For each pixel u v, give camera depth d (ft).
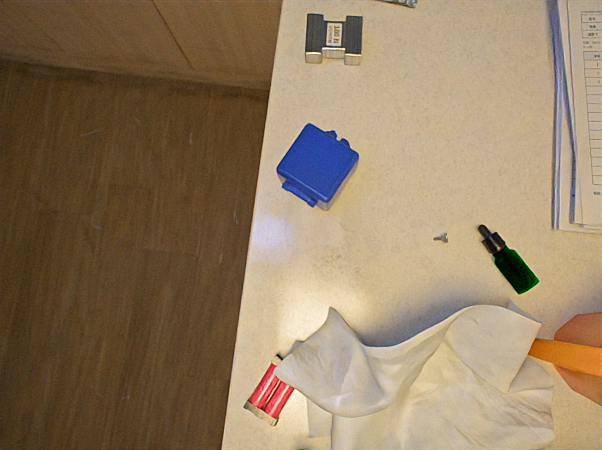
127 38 4.185
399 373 1.329
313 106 1.816
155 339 4.565
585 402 1.666
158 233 4.714
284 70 1.836
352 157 1.585
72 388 4.492
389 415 1.576
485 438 1.555
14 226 4.711
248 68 4.499
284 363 1.529
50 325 4.575
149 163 4.816
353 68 1.840
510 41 1.862
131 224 4.724
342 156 1.587
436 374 1.658
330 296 1.712
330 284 1.719
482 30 1.868
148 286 4.637
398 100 1.822
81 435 4.432
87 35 4.218
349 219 1.754
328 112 1.813
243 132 4.872
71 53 4.611
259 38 3.932
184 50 4.284
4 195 4.755
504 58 1.852
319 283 1.719
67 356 4.534
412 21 1.871
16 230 4.705
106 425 4.446
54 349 4.543
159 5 3.618
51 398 4.478
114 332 4.571
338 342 1.585
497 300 1.715
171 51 4.331
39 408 4.464
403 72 1.839
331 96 1.822
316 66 1.840
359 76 1.835
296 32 1.860
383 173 1.780
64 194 4.762
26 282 4.632
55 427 4.441
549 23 1.875
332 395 1.451
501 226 1.755
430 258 1.735
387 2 1.882
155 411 4.468
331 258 1.732
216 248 4.697
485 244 1.694
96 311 4.598
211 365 4.534
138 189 4.776
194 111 4.900
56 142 4.840
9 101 4.898
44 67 4.955
